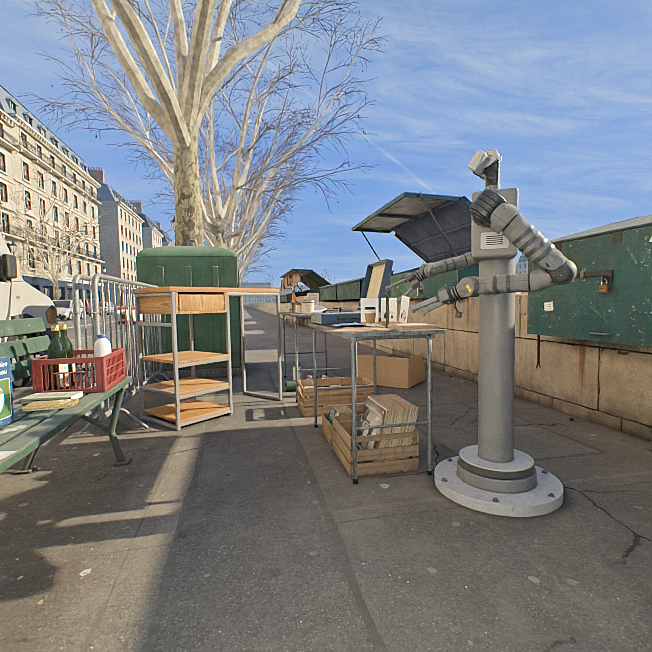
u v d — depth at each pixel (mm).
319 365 5543
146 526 1582
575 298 2674
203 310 2922
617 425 2622
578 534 1475
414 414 2074
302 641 1031
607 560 1326
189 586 1241
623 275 2334
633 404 2522
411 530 1521
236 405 3442
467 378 4358
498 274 1735
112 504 1763
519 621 1082
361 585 1231
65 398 1748
